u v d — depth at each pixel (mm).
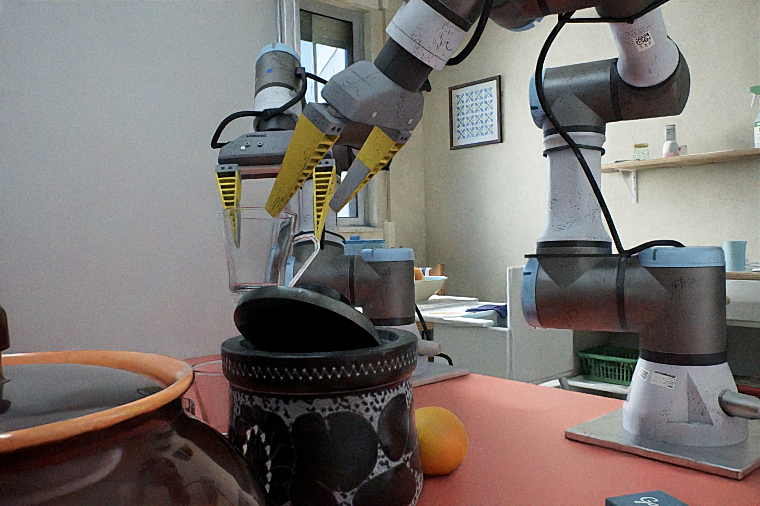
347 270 1073
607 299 737
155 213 1276
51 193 1152
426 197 3698
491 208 3365
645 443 695
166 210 1291
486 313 2171
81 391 293
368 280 1066
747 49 2459
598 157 786
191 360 1303
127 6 1240
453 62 602
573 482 619
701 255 694
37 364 358
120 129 1231
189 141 1322
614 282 735
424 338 3222
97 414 252
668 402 697
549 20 3075
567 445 726
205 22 1345
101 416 253
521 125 3212
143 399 274
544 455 696
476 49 3398
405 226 3605
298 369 460
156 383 333
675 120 2665
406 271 1075
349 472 467
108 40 1217
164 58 1288
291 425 467
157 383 334
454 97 3508
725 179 2533
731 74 2503
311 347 530
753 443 685
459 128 3491
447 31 569
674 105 734
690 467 645
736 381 2261
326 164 794
